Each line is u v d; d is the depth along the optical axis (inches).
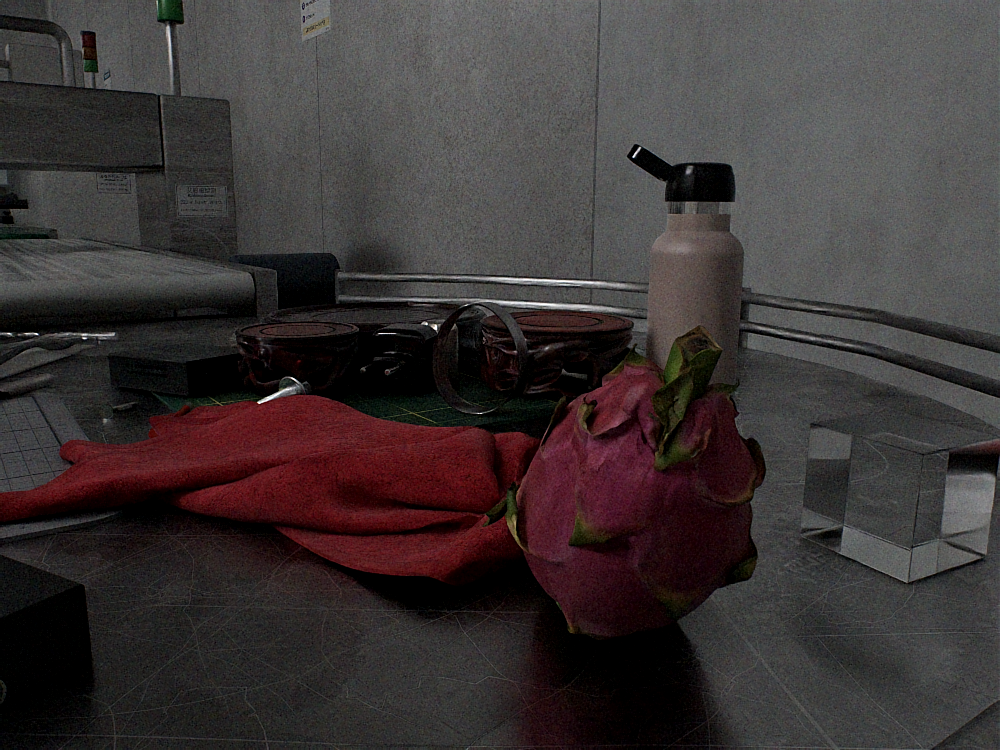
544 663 9.71
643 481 8.19
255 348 21.72
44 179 103.87
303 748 8.14
